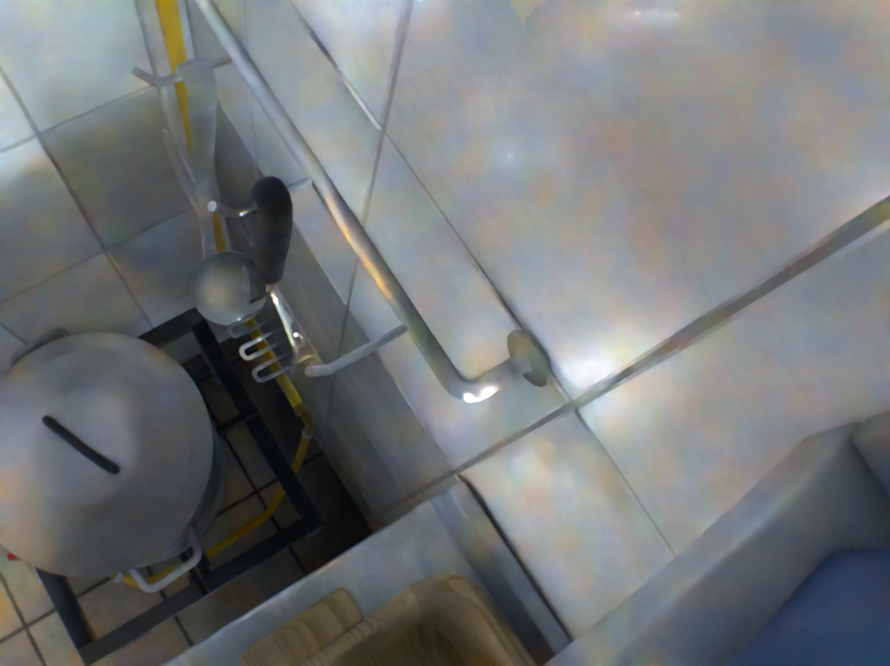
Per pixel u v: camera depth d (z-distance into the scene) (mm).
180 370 834
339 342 800
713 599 160
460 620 592
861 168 156
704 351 246
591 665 152
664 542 347
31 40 570
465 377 485
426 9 292
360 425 948
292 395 1222
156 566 1397
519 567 585
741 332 224
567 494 428
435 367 354
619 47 208
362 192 479
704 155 200
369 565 657
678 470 300
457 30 280
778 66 163
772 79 166
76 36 598
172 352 1463
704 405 261
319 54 422
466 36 277
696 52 183
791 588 164
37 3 541
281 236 391
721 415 255
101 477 748
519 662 552
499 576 591
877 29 136
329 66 418
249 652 519
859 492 178
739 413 244
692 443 281
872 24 137
